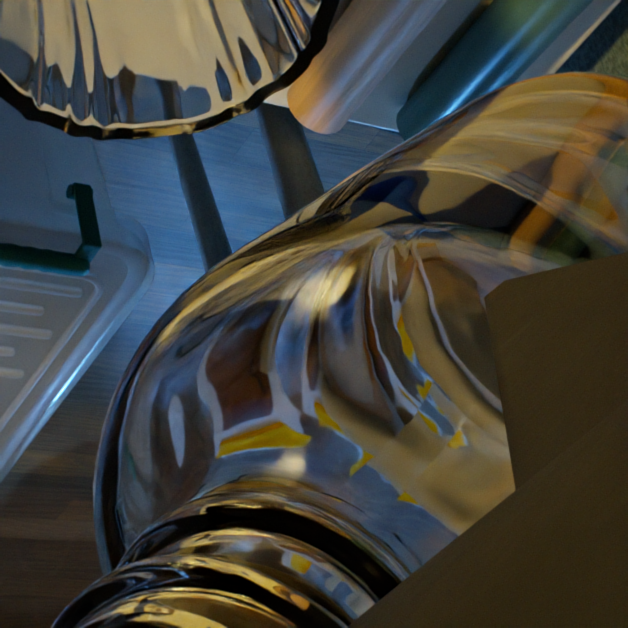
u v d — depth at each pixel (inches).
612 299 2.62
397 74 25.11
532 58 23.92
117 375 87.44
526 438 2.27
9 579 105.05
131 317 83.13
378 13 22.64
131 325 83.74
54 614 111.02
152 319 83.71
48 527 100.25
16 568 103.96
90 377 87.02
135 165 73.12
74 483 96.34
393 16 22.57
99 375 87.05
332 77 23.56
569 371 2.42
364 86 23.63
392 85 25.30
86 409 89.66
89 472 95.63
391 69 24.98
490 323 3.30
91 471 95.58
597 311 2.63
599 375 2.26
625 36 28.06
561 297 2.97
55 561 104.35
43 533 100.77
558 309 2.89
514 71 24.05
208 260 61.96
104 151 71.85
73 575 106.62
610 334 2.42
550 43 23.79
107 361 86.08
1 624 110.49
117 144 71.65
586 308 2.72
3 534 99.73
